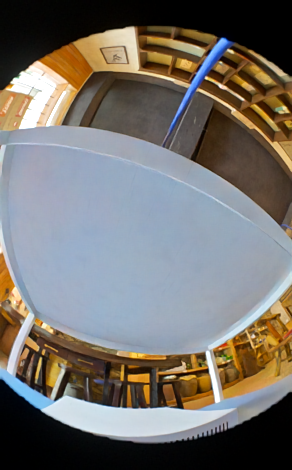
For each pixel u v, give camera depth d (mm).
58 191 239
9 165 175
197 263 331
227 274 357
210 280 362
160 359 758
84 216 268
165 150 182
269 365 899
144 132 1691
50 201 247
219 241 304
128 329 494
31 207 248
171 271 339
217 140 1722
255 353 1639
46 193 237
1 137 85
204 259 326
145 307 409
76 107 1137
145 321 456
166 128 1663
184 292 379
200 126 1442
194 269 339
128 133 1687
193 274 347
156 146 179
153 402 380
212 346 679
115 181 240
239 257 330
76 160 214
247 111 913
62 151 201
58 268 334
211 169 1963
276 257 346
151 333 517
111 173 233
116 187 245
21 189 222
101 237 291
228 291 396
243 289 402
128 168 230
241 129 1559
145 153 184
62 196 245
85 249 305
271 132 993
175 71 700
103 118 1518
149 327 484
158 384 662
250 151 1747
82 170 225
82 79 756
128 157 186
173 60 440
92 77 835
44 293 400
